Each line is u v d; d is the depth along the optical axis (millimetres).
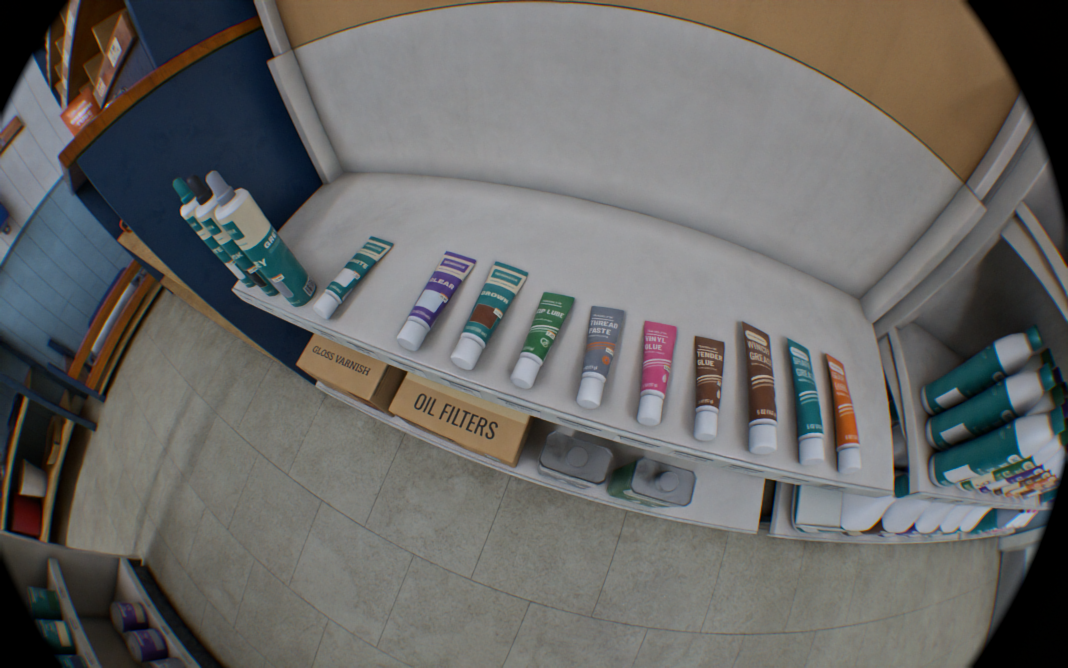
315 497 712
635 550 633
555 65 311
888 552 448
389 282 414
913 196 191
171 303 1141
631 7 215
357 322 384
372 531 674
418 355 357
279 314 418
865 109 166
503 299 371
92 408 809
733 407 307
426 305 358
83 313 803
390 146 503
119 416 800
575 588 598
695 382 325
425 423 564
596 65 294
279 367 917
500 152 458
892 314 326
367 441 795
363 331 377
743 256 418
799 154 267
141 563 471
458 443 583
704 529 637
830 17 112
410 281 412
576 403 322
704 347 338
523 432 552
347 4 260
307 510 692
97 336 775
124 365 954
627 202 460
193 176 228
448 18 279
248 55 298
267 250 307
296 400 857
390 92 400
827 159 248
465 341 330
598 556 634
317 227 494
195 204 276
